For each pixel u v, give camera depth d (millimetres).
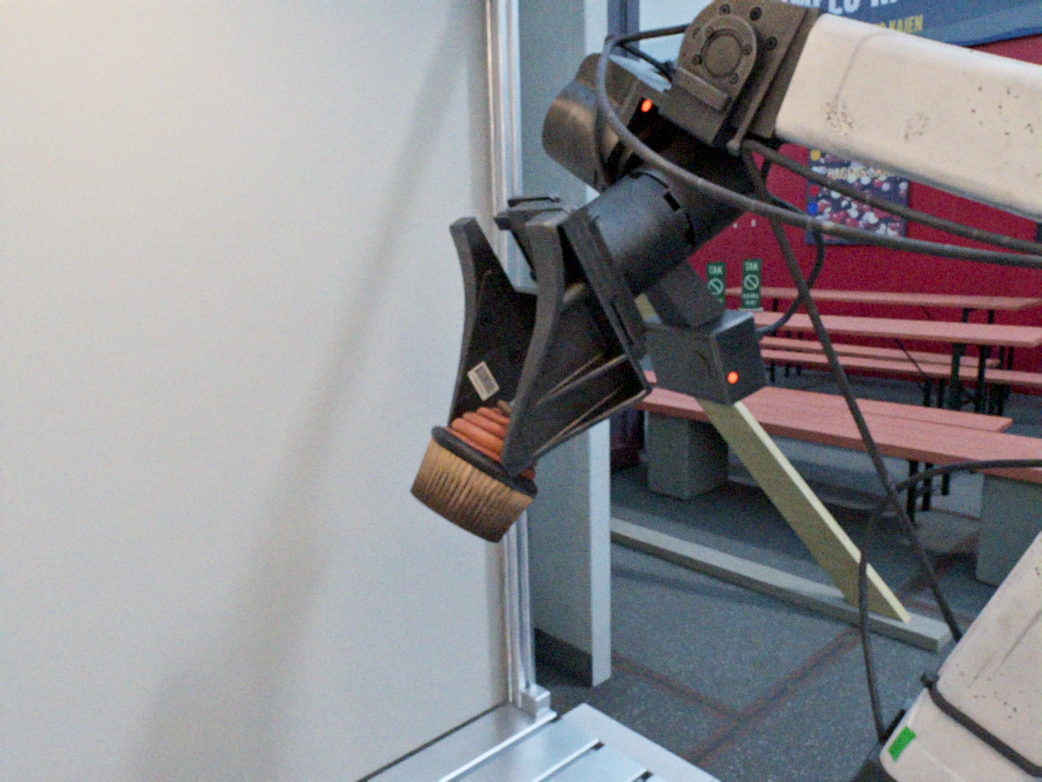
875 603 2642
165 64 473
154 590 507
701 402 3016
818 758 2014
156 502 501
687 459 3829
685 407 3755
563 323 383
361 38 555
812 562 3151
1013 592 359
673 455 3874
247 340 527
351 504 597
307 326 555
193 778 541
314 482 574
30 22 427
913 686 2312
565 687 2345
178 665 524
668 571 3101
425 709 671
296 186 536
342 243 565
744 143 389
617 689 2328
